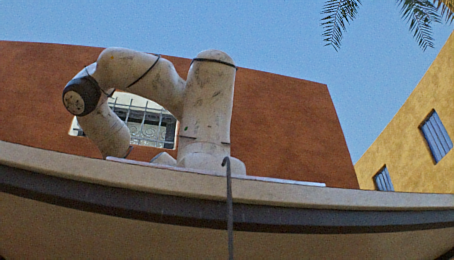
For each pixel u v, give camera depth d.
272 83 2.985
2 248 0.680
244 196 0.407
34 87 2.254
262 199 0.411
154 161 0.998
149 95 0.740
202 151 0.583
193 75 0.686
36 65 2.423
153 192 0.389
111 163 0.387
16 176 0.339
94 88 0.726
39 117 2.081
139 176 0.386
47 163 0.357
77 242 0.554
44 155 0.363
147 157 2.113
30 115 2.068
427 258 0.825
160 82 0.722
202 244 0.533
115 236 0.513
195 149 0.593
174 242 0.526
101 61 0.718
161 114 2.471
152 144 3.525
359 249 0.617
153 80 0.716
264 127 2.568
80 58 2.609
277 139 2.514
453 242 0.730
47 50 2.585
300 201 0.424
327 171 2.415
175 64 2.837
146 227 0.476
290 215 0.416
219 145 0.619
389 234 0.563
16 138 1.904
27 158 0.351
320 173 2.385
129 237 0.513
